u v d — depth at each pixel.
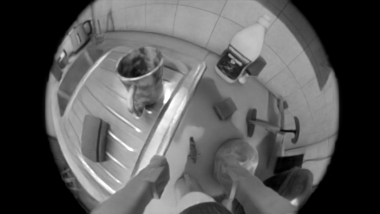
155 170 0.063
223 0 0.115
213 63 0.279
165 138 0.163
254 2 0.076
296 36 0.072
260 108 0.262
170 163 0.151
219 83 0.249
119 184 0.105
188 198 0.074
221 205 0.054
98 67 0.180
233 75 0.227
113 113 0.155
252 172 0.102
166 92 0.206
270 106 0.286
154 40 0.268
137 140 0.155
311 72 0.106
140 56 0.137
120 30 0.276
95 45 0.202
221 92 0.239
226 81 0.260
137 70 0.161
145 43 0.248
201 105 0.210
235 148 0.121
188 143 0.174
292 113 0.331
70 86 0.174
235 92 0.253
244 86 0.276
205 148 0.177
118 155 0.131
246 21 0.152
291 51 0.132
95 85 0.161
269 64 0.234
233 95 0.247
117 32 0.265
